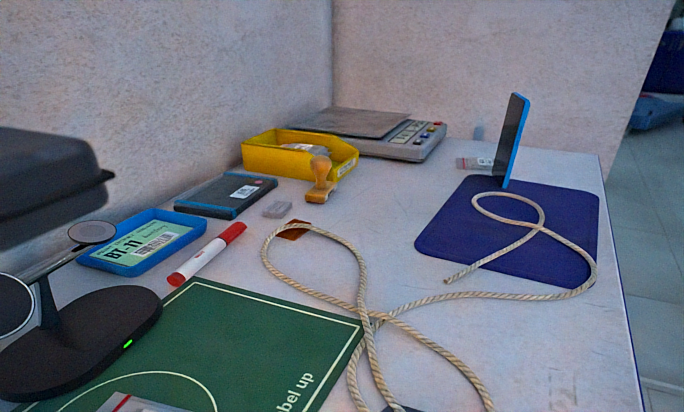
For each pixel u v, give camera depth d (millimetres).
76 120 496
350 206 645
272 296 451
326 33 979
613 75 845
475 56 917
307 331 402
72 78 480
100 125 525
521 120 635
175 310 425
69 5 459
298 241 552
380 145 809
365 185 716
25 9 422
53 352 361
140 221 573
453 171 779
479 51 909
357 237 563
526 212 628
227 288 458
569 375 361
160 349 378
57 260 366
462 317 425
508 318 425
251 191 652
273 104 855
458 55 928
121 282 468
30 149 178
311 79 968
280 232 555
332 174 705
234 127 761
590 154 875
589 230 582
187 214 614
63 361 352
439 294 458
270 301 440
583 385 352
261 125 835
